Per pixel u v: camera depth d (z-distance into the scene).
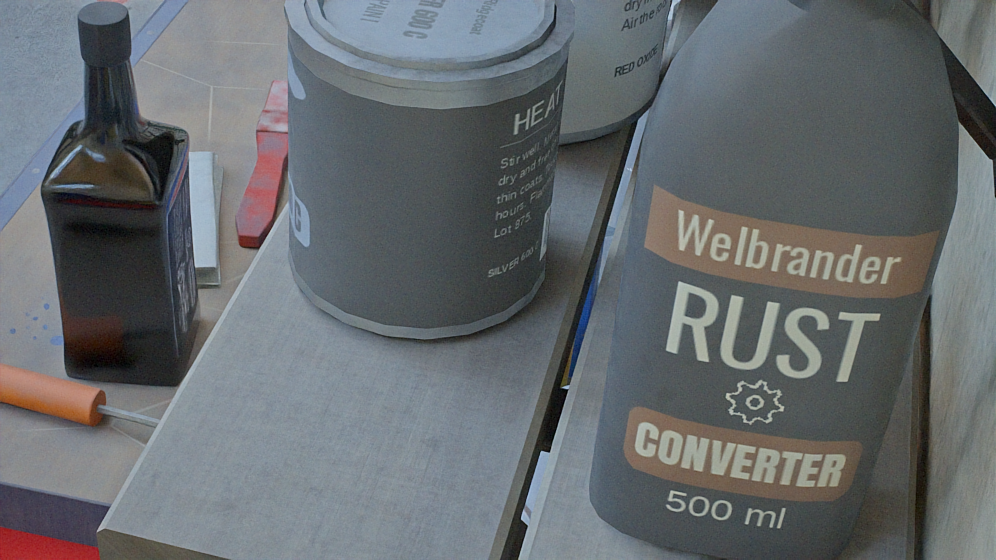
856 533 0.465
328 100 0.473
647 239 0.392
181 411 0.488
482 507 0.465
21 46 2.994
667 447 0.425
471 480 0.473
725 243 0.381
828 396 0.404
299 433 0.484
